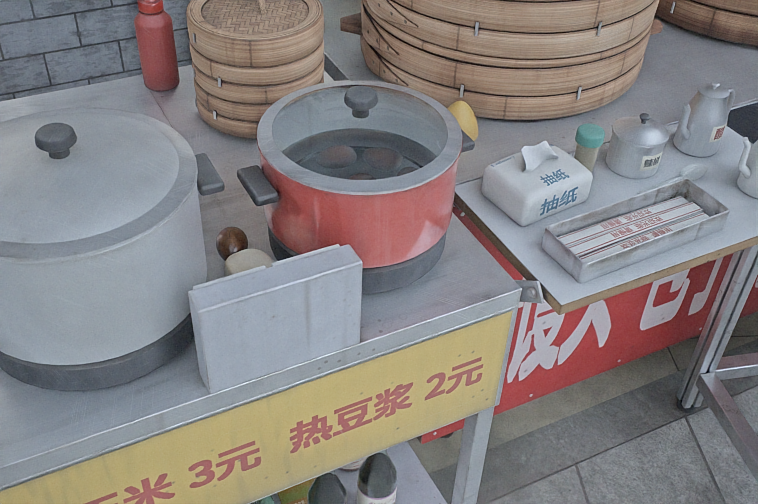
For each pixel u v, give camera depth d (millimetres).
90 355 919
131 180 890
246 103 1317
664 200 1282
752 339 2162
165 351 982
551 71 1374
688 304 1869
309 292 950
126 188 881
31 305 865
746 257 1665
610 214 1235
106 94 1459
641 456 1882
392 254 1052
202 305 899
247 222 1215
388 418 1170
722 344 1828
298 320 970
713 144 1369
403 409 1174
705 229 1219
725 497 1812
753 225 1254
